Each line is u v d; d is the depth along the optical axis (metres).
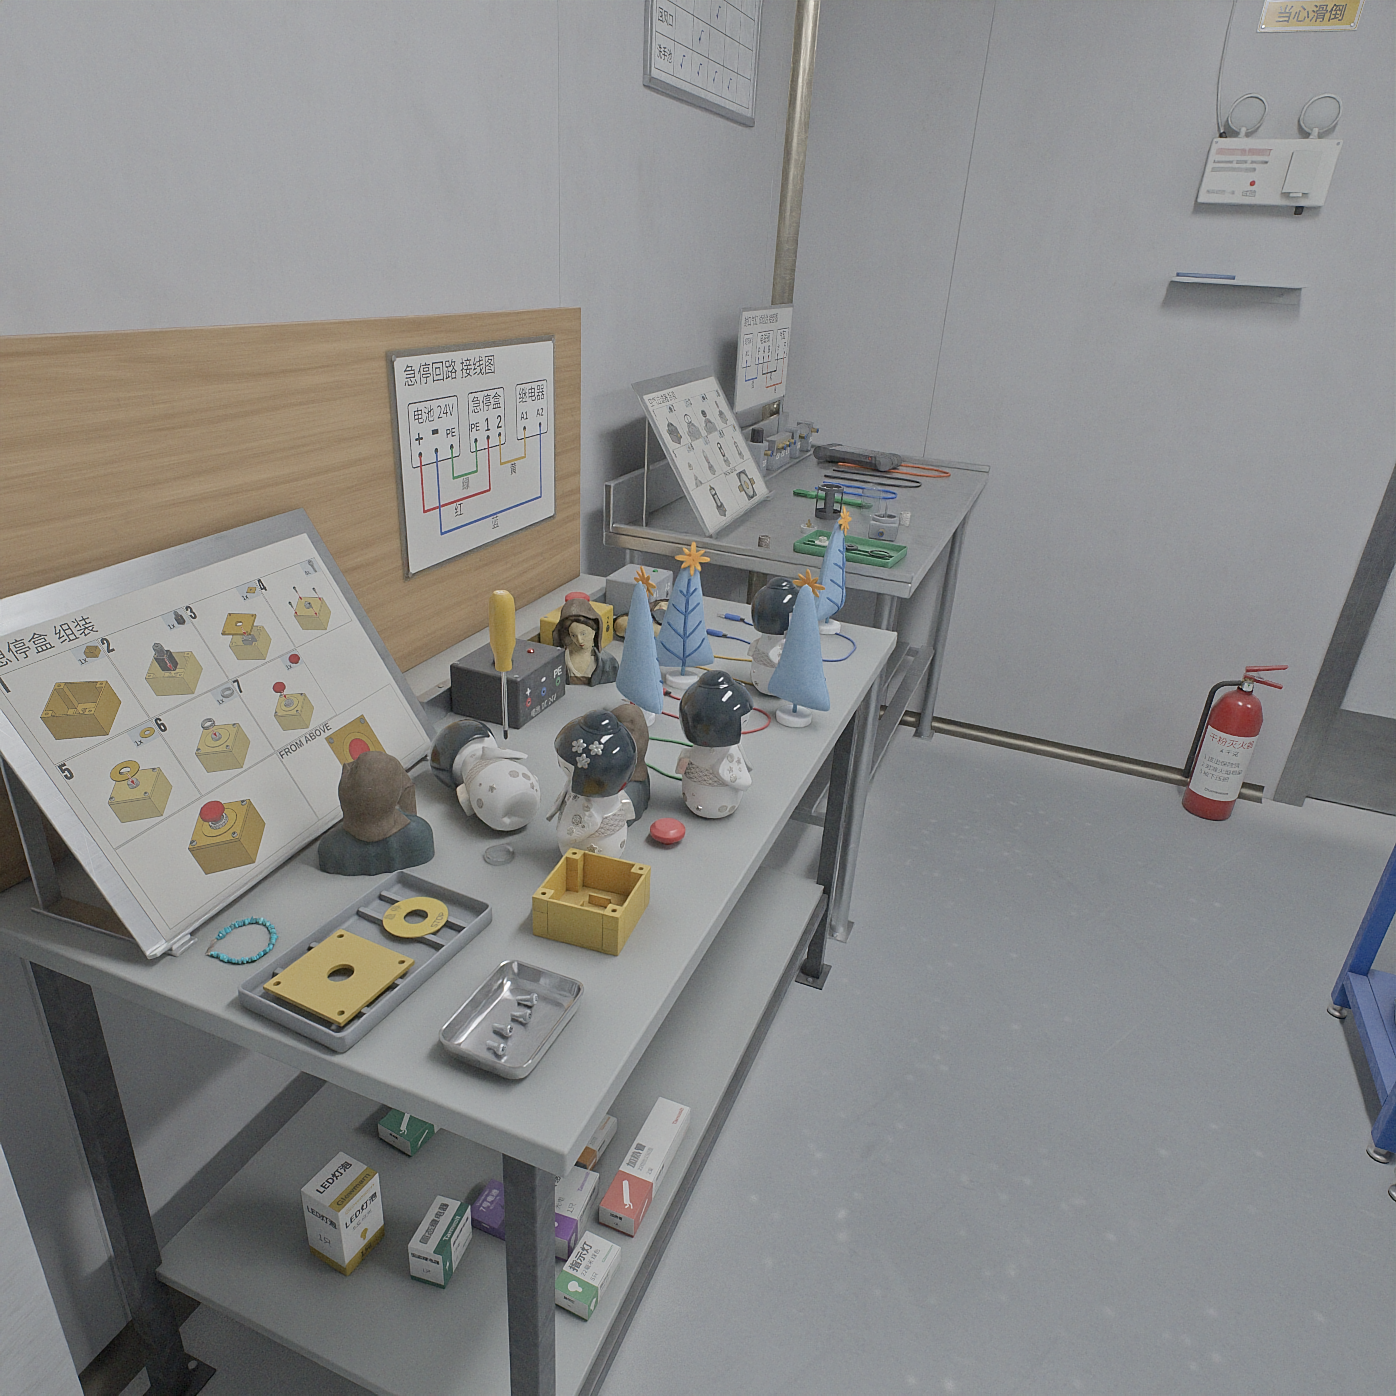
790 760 1.282
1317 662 2.694
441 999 0.846
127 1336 1.302
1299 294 2.401
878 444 2.916
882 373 2.835
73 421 0.911
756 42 2.327
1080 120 2.436
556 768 1.225
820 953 2.010
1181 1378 1.358
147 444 0.986
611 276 1.920
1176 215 2.435
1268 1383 1.360
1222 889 2.441
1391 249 2.307
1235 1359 1.386
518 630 1.646
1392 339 2.369
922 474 2.685
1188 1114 1.780
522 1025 0.819
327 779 1.082
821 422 2.955
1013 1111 1.759
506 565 1.666
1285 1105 1.815
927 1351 1.367
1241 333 2.476
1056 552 2.841
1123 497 2.719
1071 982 2.087
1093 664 2.923
